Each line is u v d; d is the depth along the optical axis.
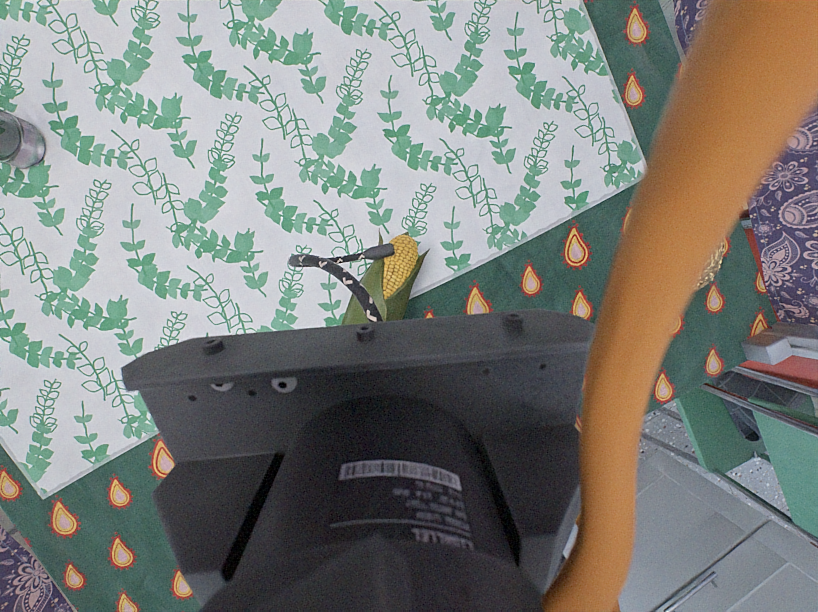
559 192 0.326
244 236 0.308
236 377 0.055
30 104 0.285
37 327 0.303
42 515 0.320
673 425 1.279
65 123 0.289
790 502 0.611
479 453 0.079
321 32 0.297
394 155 0.311
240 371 0.056
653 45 0.319
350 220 0.314
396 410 0.065
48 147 0.290
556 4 0.309
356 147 0.308
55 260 0.299
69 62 0.284
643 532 1.083
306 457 0.057
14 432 0.310
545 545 0.053
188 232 0.304
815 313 0.321
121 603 0.334
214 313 0.313
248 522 0.060
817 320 0.323
